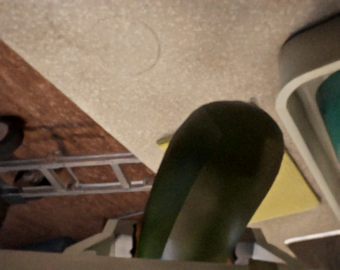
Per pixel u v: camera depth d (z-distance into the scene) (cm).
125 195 244.4
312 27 31.3
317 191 54.1
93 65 35.9
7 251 12.4
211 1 29.7
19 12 31.3
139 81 37.4
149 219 14.8
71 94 39.4
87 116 179.1
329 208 58.3
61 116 180.0
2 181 188.9
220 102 13.1
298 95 36.1
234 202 12.4
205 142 12.0
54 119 182.1
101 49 34.2
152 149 47.1
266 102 39.1
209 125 12.1
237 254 15.5
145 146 46.6
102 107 40.9
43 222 286.9
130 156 161.8
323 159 42.0
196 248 13.7
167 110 40.8
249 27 31.6
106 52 34.5
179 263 12.0
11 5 30.8
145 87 38.0
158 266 11.7
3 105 175.1
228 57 34.4
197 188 12.3
